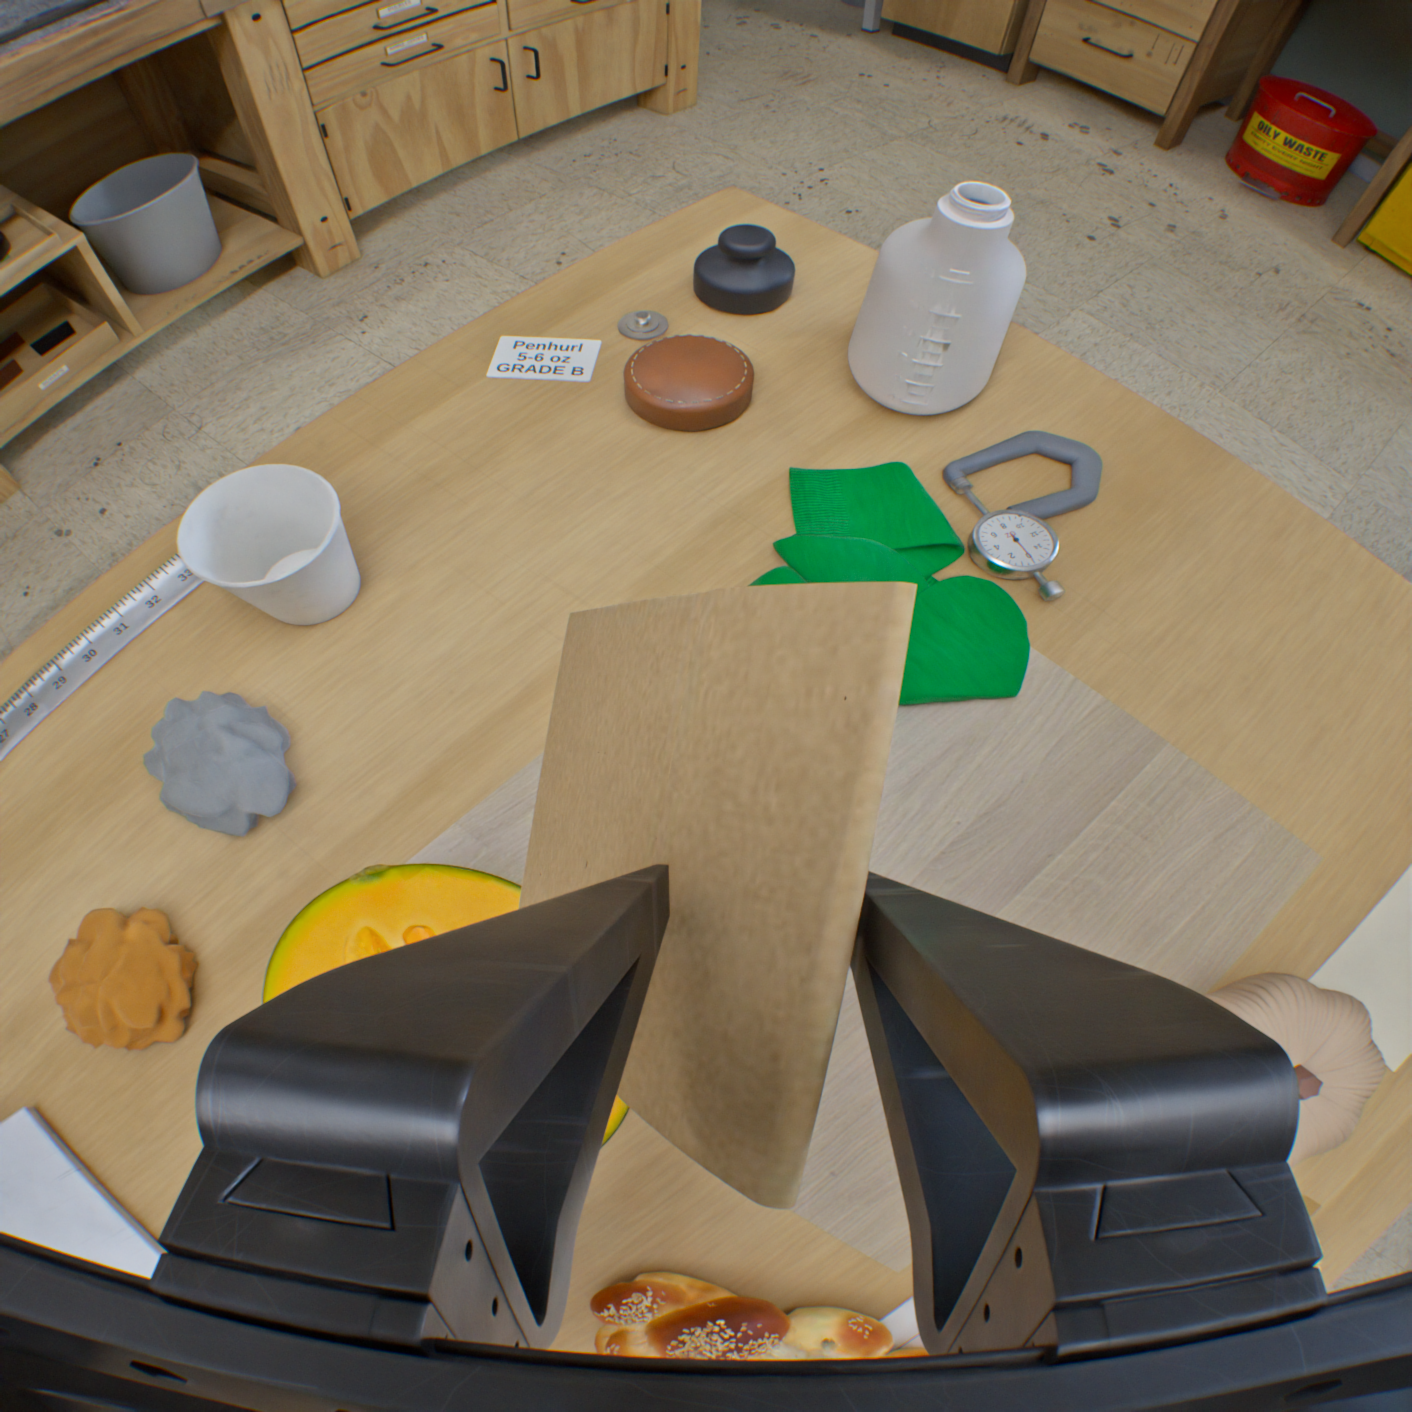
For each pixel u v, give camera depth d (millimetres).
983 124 1975
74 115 1347
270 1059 69
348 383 1655
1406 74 1648
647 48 1644
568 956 98
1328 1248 459
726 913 135
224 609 559
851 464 601
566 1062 112
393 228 1787
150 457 1601
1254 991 429
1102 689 562
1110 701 559
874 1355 405
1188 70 1662
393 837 522
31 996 483
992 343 545
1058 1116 66
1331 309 1832
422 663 552
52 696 537
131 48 886
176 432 1619
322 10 1051
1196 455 616
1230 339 1770
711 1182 473
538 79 1532
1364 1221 464
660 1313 412
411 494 585
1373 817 544
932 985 95
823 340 631
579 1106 107
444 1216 63
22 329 1531
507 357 618
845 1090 490
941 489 598
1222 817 540
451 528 579
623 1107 418
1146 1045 73
